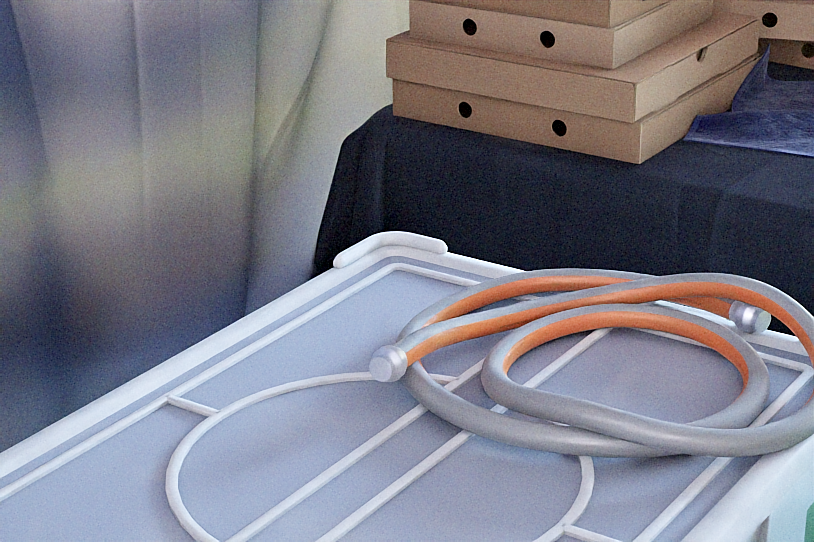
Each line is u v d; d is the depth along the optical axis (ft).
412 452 3.401
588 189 5.985
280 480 3.305
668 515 3.145
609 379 3.689
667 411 3.549
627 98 5.899
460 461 3.366
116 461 3.380
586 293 3.937
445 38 6.351
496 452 3.397
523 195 6.157
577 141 6.095
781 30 6.904
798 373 3.705
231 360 3.771
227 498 3.244
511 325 3.866
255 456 3.393
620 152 6.008
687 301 3.963
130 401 3.612
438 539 3.101
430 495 3.246
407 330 3.782
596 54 6.018
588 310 3.870
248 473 3.331
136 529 3.144
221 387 3.675
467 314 4.010
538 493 3.248
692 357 3.784
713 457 3.368
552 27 6.080
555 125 6.368
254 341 3.886
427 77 6.361
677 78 6.133
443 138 6.331
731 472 3.312
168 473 3.310
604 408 3.303
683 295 3.902
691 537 3.073
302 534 3.122
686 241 5.797
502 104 6.226
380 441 3.428
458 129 6.369
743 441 3.286
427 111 6.432
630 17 6.081
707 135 6.237
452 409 3.448
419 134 6.388
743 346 3.691
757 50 7.180
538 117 6.156
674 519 3.155
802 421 3.365
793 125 6.262
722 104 6.490
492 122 6.278
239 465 3.361
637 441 3.281
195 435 3.453
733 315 3.856
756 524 3.231
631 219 5.911
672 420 3.513
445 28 6.336
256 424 3.517
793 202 5.624
